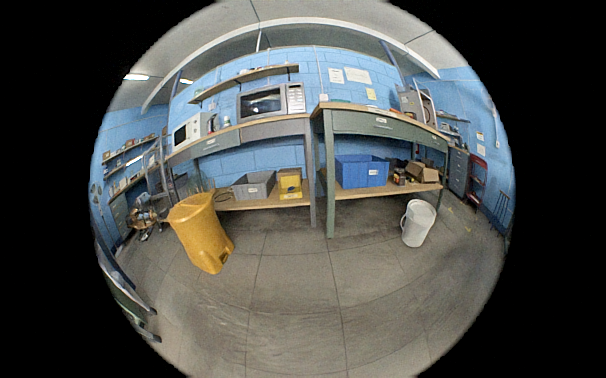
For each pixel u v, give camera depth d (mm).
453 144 903
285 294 557
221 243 706
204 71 1258
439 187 766
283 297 540
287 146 1302
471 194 680
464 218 586
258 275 668
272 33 734
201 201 630
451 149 980
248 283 609
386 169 809
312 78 994
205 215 583
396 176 841
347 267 678
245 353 177
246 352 186
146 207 695
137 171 1025
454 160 961
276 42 1111
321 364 147
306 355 212
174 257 657
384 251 721
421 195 1283
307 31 756
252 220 1182
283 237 966
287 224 1104
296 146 1303
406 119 548
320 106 559
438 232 670
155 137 1419
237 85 972
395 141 1253
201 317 298
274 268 718
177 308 250
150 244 661
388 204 1215
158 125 1472
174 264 589
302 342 290
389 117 585
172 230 994
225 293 517
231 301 477
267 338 302
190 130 758
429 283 350
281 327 373
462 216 635
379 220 1016
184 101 896
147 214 713
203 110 1041
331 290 558
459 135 715
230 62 769
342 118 610
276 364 145
